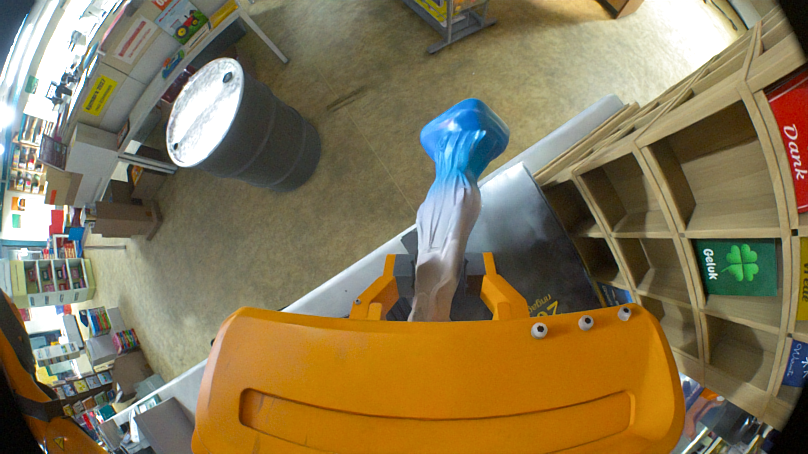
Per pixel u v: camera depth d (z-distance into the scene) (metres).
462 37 1.395
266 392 0.076
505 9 1.399
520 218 0.251
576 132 0.346
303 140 1.265
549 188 0.309
